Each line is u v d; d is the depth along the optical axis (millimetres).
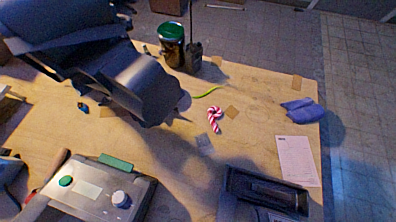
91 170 336
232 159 461
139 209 312
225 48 1771
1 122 502
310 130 498
